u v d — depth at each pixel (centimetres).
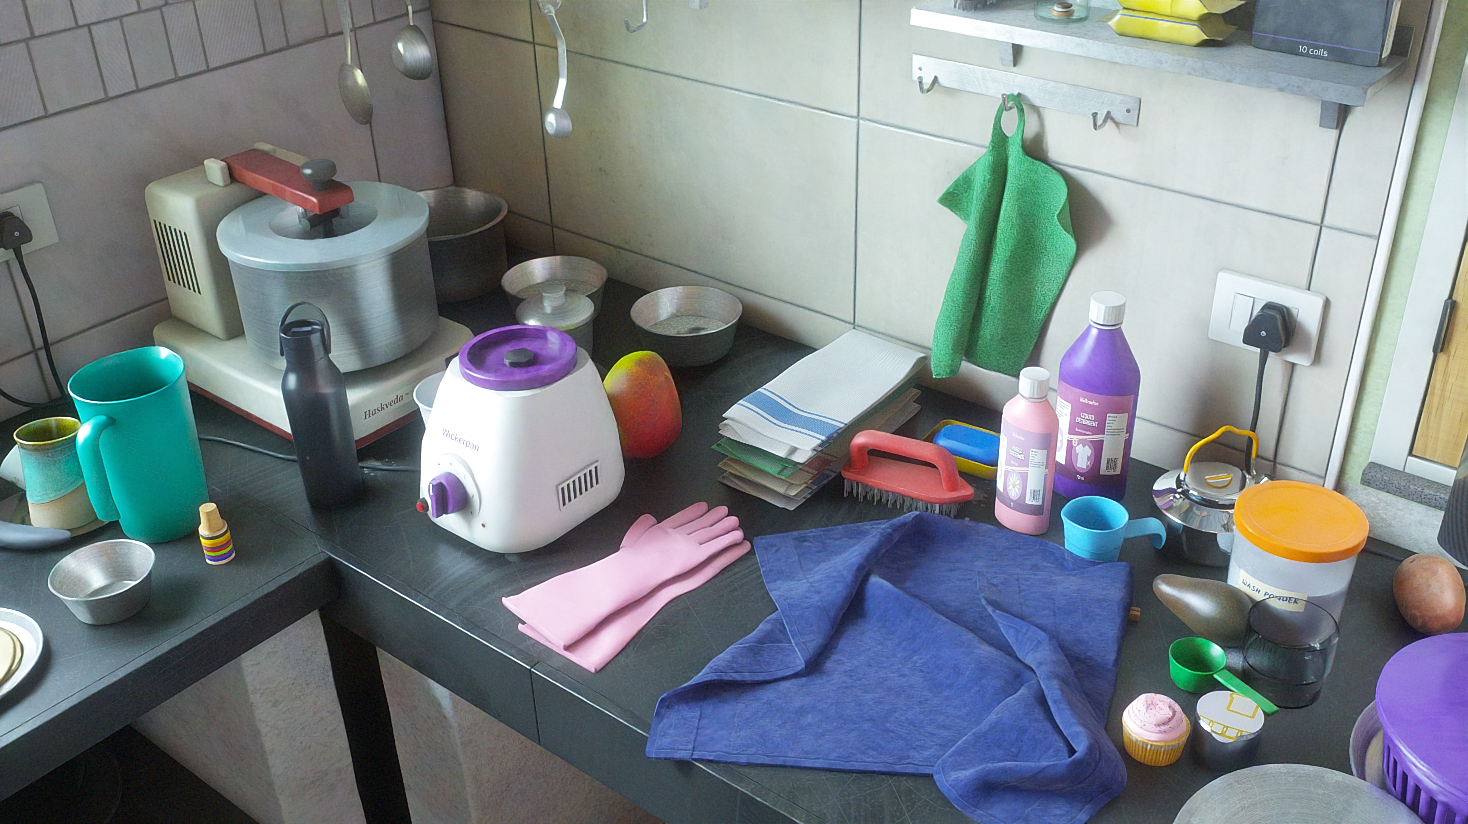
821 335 204.4
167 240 190.8
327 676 174.6
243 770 178.5
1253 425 163.4
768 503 172.5
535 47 216.8
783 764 134.2
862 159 186.6
